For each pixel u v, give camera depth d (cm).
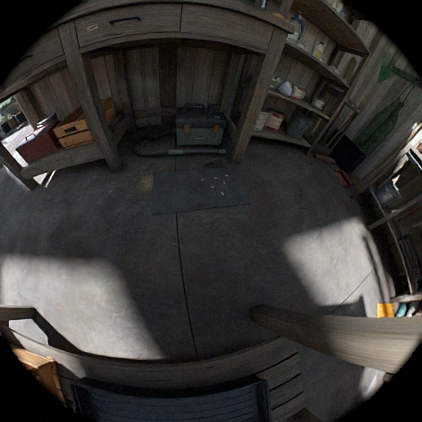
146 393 12.9
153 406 11.5
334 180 114.7
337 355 10.0
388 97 50.5
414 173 49.4
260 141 118.8
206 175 83.2
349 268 64.2
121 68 51.2
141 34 20.5
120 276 47.5
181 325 42.4
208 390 16.1
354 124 112.1
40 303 26.6
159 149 91.2
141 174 77.1
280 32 23.3
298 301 52.2
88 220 56.5
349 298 52.8
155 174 78.0
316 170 114.5
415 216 50.5
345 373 24.5
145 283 48.7
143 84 72.9
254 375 19.9
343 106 92.9
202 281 53.4
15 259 29.1
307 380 27.4
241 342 40.9
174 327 41.5
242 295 52.2
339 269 63.2
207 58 65.4
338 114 103.4
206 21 20.9
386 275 63.1
